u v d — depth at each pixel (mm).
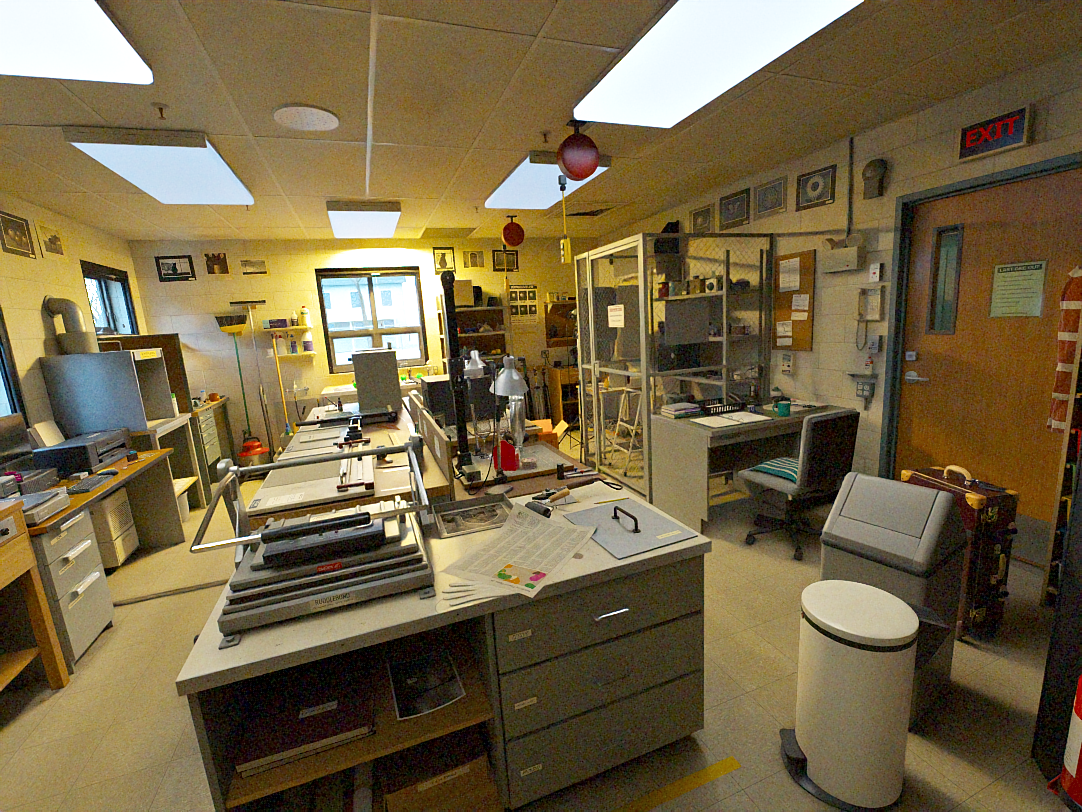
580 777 1479
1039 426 2517
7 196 3155
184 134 2429
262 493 1844
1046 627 2132
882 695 1337
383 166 3186
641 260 3518
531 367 6543
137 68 1720
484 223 5228
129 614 2727
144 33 1643
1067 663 1383
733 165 3661
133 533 3489
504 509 1848
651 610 1478
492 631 1314
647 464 3794
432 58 1937
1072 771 1161
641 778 1572
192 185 3048
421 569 1320
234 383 5373
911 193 2883
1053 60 2233
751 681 1951
